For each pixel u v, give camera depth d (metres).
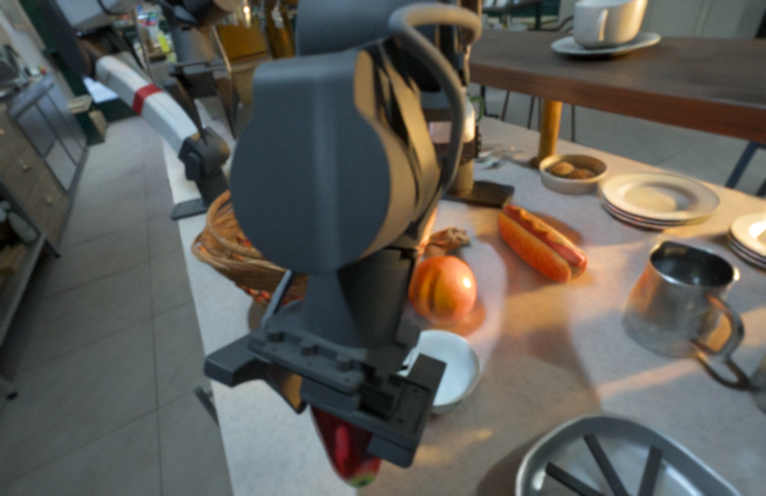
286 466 0.362
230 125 0.640
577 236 0.570
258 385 0.441
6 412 1.622
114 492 1.280
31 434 1.514
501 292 0.502
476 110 3.765
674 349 0.384
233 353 0.211
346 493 0.335
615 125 3.008
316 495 0.338
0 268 2.106
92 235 2.826
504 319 0.465
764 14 2.703
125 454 1.383
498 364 0.416
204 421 1.443
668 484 0.302
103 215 3.083
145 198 3.233
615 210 0.584
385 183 0.115
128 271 2.361
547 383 0.390
